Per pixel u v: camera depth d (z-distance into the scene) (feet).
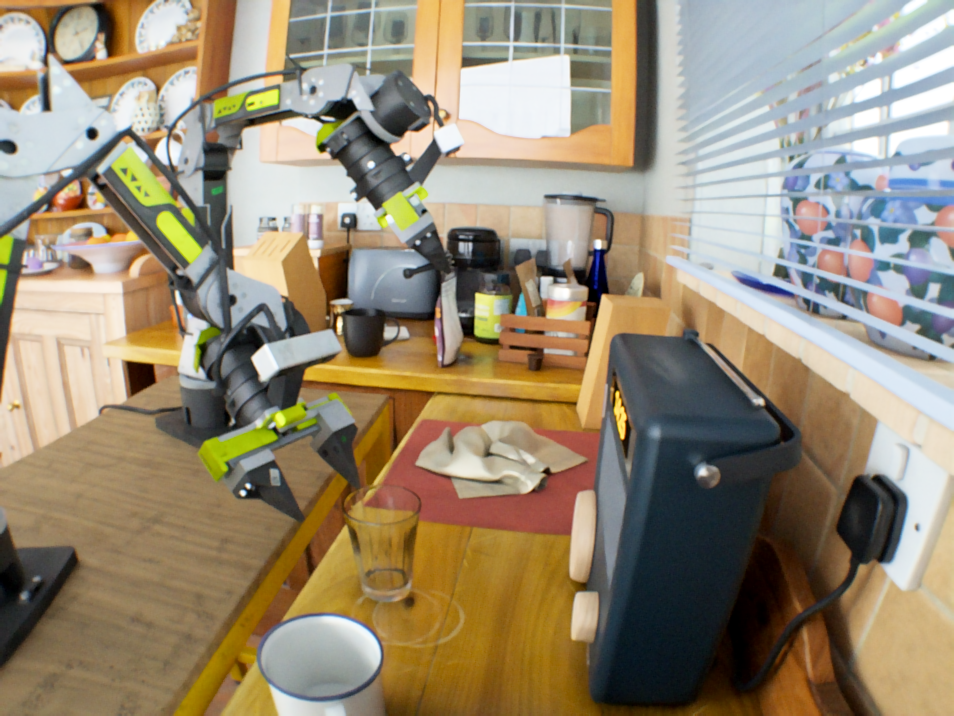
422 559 1.847
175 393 2.993
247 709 1.102
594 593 1.320
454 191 5.461
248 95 1.951
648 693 1.147
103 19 5.240
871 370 0.958
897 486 0.914
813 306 1.881
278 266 3.764
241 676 3.854
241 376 1.683
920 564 0.818
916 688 0.799
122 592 1.313
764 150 3.054
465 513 2.160
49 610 1.184
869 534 0.894
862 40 0.937
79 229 5.391
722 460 0.957
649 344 1.540
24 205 1.063
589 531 1.577
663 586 1.062
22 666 1.021
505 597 1.664
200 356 1.682
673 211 3.786
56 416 4.837
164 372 3.951
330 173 5.567
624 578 1.076
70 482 1.851
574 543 1.685
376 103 1.753
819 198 1.696
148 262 4.645
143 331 4.305
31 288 4.412
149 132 5.333
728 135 2.196
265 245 3.925
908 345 1.258
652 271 4.503
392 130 1.803
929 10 0.788
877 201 1.279
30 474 1.853
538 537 2.013
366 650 1.159
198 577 1.462
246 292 1.667
